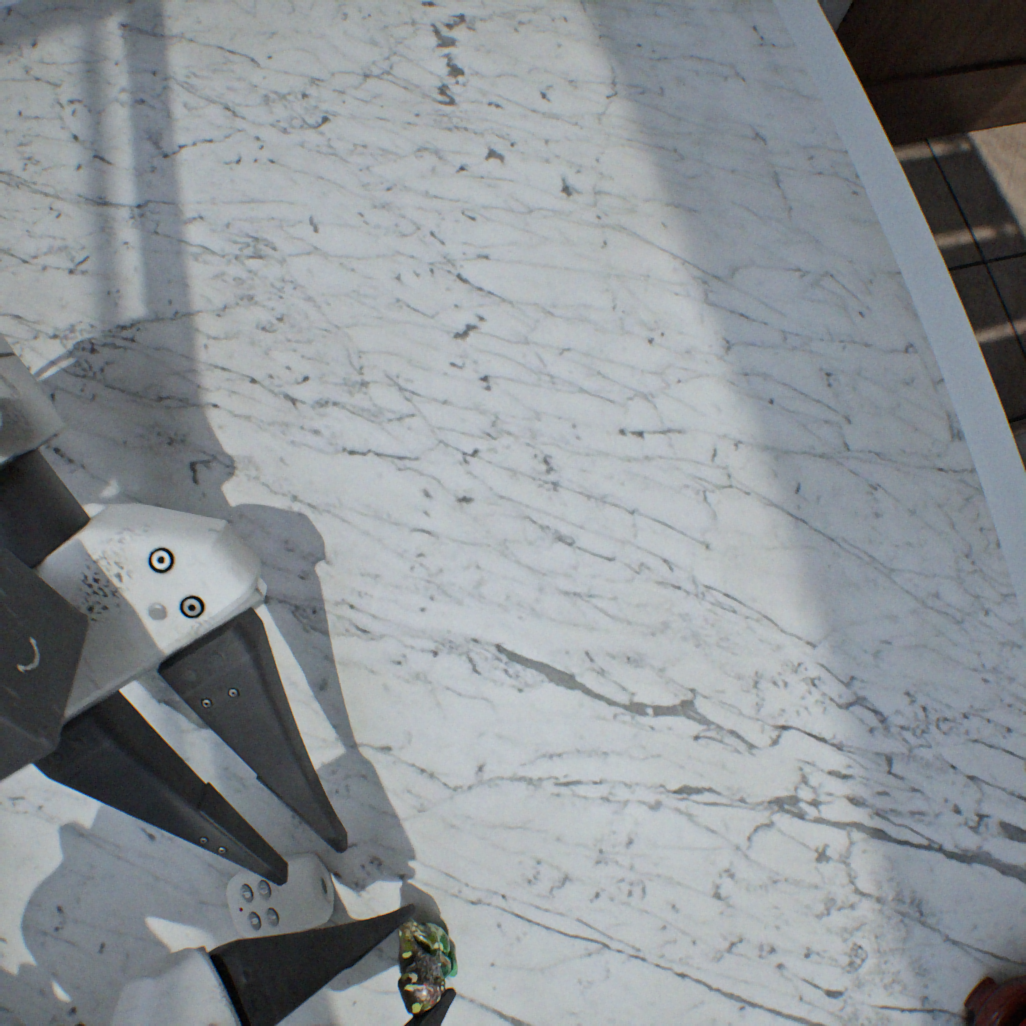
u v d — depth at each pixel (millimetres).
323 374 393
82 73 432
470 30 440
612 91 432
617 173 420
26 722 123
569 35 440
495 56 436
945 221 1454
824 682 368
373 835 350
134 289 401
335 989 335
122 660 194
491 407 391
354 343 396
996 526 386
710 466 387
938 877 349
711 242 413
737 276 409
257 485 381
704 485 385
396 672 365
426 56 435
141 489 379
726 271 409
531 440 388
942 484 389
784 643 371
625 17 445
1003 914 345
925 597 377
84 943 334
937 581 378
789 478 387
